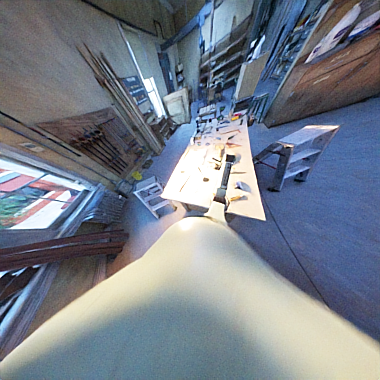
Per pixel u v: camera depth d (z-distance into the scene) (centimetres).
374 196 131.6
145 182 142.5
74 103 178.2
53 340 5.7
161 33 465.3
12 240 114.5
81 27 207.4
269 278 6.6
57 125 159.4
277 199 144.8
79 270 129.6
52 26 178.5
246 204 72.8
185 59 667.2
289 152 115.3
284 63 459.2
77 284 123.1
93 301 6.4
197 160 124.3
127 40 287.7
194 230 8.6
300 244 113.5
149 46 378.6
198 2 566.3
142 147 287.5
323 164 165.3
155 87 393.9
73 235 145.2
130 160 266.1
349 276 101.1
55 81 167.1
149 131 316.4
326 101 224.6
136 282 6.1
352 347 5.5
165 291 5.2
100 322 5.4
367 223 118.8
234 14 567.7
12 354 6.2
